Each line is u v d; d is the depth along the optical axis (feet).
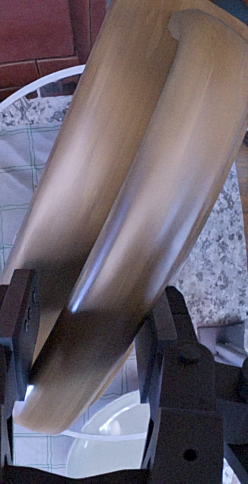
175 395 0.220
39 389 0.344
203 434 0.172
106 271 0.287
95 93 0.330
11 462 0.253
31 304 0.367
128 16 0.289
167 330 0.283
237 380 0.232
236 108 0.217
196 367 0.238
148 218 0.264
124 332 0.306
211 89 0.215
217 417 0.179
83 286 0.302
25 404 0.357
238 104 0.215
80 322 0.308
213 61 0.207
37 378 0.344
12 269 0.421
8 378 0.290
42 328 0.444
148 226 0.266
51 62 1.459
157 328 0.287
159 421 0.189
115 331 0.306
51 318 0.437
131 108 0.330
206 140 0.231
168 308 0.308
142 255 0.275
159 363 0.271
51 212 0.387
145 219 0.265
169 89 0.230
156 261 0.276
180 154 0.240
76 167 0.364
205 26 0.207
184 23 0.226
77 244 0.396
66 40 1.276
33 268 0.415
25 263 0.414
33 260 0.411
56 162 0.367
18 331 0.307
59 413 0.351
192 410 0.192
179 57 0.221
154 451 0.176
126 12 0.288
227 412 0.228
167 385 0.229
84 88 0.332
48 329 0.443
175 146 0.239
